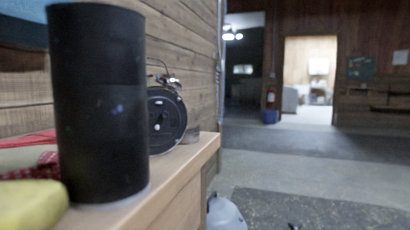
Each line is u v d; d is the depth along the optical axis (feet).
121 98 0.721
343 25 16.350
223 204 3.462
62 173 0.745
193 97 5.509
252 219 5.538
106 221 0.677
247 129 15.859
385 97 16.176
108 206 0.740
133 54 0.742
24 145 1.382
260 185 7.355
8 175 0.945
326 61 30.450
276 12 17.652
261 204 6.220
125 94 0.729
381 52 15.858
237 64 43.214
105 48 0.673
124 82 0.722
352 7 16.001
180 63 4.684
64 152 0.716
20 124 1.764
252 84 31.626
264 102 18.930
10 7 1.390
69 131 0.694
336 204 6.159
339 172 8.375
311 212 5.806
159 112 1.211
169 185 0.983
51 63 0.701
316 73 31.592
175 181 1.041
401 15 15.298
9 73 1.679
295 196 6.651
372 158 9.879
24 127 1.793
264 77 18.643
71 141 0.697
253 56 42.102
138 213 0.762
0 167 1.055
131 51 0.733
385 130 15.728
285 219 5.527
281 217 5.613
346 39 16.428
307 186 7.285
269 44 18.158
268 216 5.660
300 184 7.433
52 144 1.435
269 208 6.022
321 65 30.715
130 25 0.721
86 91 0.672
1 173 0.987
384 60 15.872
